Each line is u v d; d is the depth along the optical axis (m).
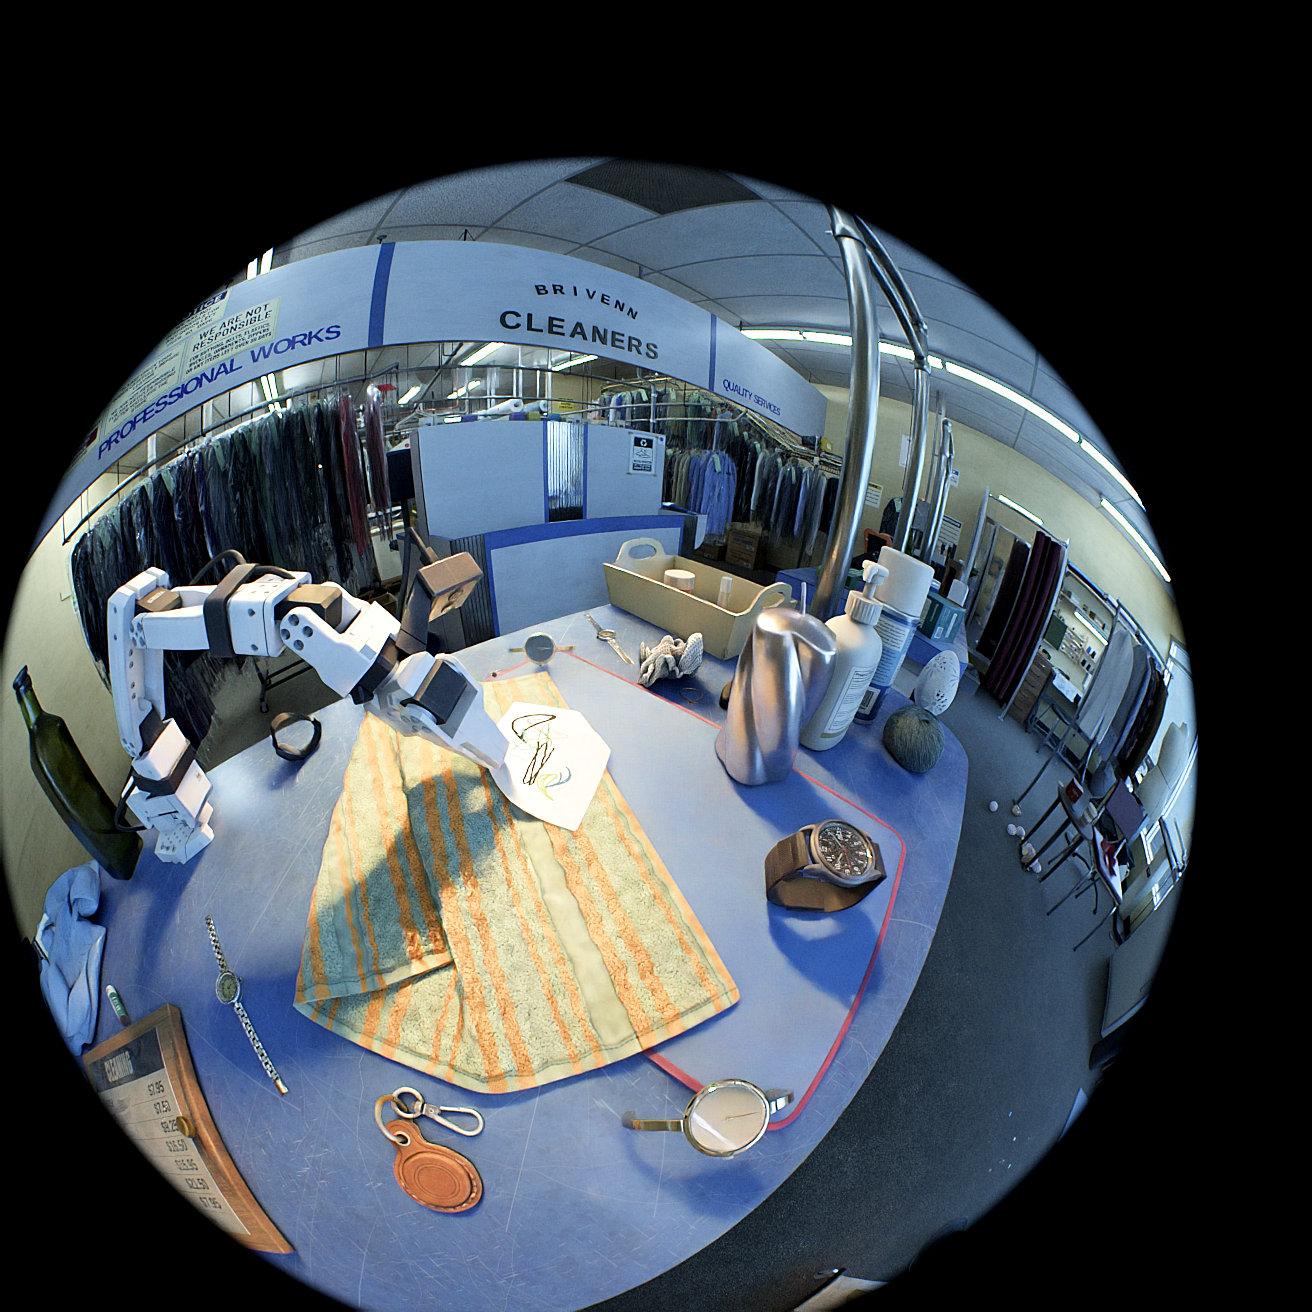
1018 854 1.121
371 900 0.198
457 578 0.212
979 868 1.117
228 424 1.459
